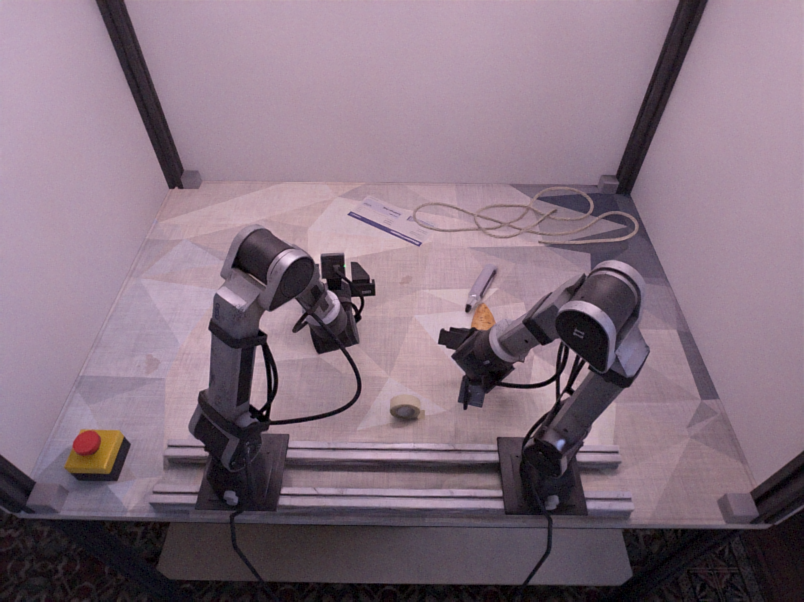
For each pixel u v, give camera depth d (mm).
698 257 1076
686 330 1105
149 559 1558
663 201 1225
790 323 814
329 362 1047
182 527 1407
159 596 1324
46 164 924
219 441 739
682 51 1121
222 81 1227
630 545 1592
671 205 1188
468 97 1250
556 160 1377
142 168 1266
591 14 1107
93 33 1056
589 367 593
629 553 1577
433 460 885
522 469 841
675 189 1171
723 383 985
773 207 855
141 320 1115
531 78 1213
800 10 797
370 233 1300
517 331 649
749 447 907
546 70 1198
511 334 661
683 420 966
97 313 1087
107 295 1123
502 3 1093
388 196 1396
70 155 990
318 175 1422
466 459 884
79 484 881
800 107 797
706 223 1048
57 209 955
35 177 896
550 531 790
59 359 966
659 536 1609
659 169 1246
